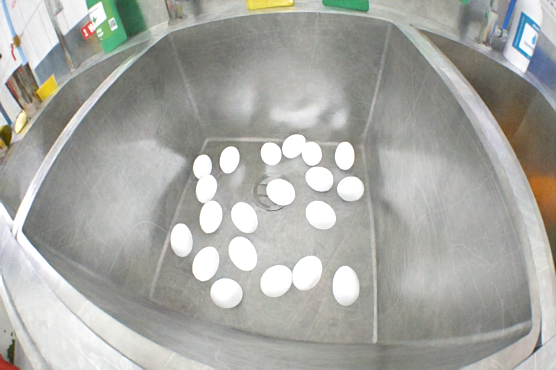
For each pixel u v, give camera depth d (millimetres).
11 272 69
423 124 200
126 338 62
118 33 370
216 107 456
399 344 188
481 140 107
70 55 400
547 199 194
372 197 386
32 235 112
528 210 70
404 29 237
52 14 261
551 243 167
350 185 367
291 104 426
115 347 59
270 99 424
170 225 395
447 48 258
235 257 318
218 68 381
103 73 387
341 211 389
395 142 284
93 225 209
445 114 155
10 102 592
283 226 383
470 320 94
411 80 222
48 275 74
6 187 208
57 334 55
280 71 373
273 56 352
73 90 418
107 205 236
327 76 366
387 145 318
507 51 238
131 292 272
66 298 68
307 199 409
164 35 312
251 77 391
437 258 157
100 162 220
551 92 210
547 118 181
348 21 281
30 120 321
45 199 134
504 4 184
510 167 90
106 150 230
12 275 68
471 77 275
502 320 63
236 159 444
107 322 65
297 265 307
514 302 57
